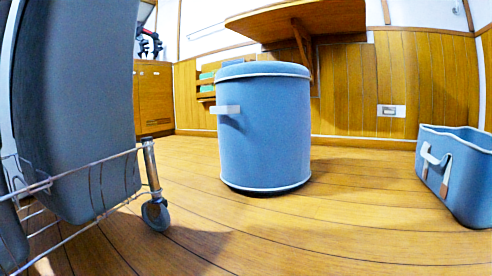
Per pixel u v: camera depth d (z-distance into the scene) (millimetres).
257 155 554
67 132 196
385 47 939
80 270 215
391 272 238
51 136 174
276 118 537
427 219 351
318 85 1199
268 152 551
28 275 131
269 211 502
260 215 484
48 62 153
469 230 252
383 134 1044
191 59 1688
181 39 1730
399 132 991
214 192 626
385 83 986
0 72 251
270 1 1231
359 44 1014
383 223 385
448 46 723
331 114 1189
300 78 558
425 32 783
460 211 289
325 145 1234
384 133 1040
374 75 1010
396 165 762
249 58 1395
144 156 356
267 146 548
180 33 1727
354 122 1124
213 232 411
